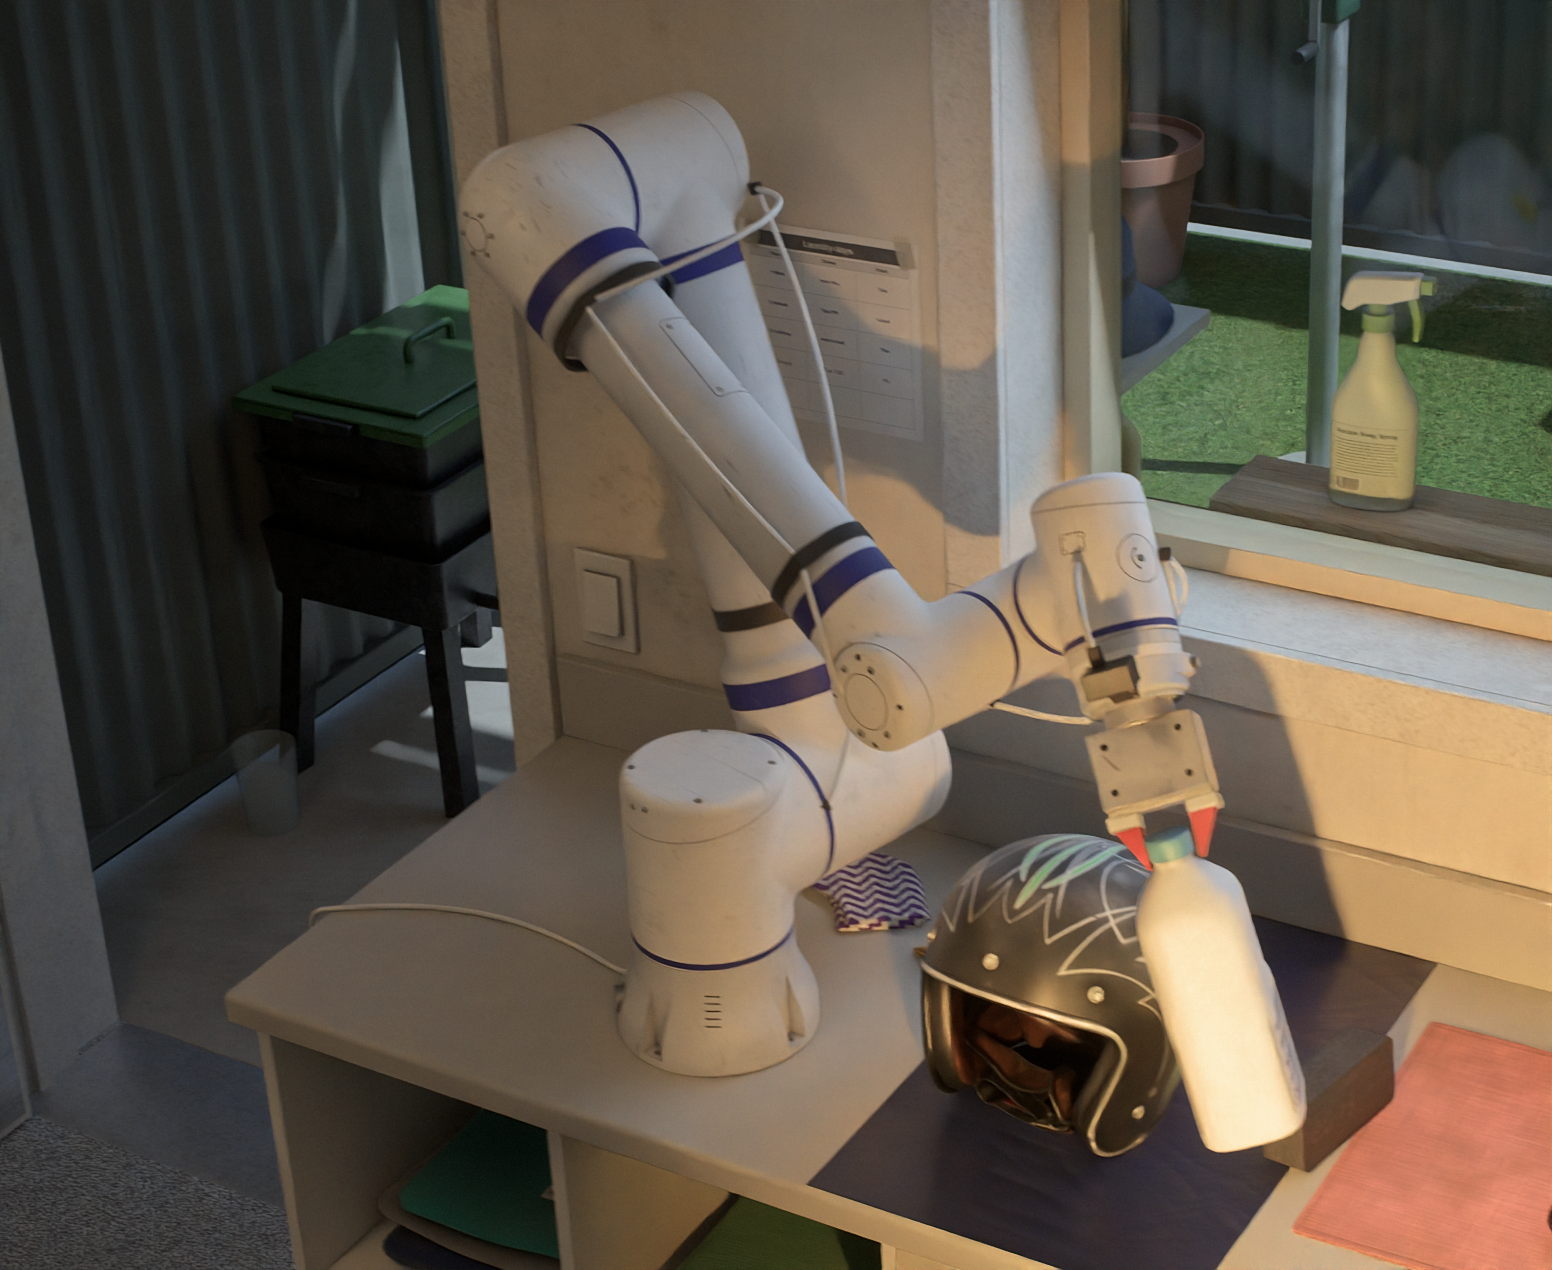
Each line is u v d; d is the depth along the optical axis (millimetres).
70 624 4850
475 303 3306
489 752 5364
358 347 5162
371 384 5008
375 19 5215
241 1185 4275
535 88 3161
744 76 3015
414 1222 3260
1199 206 7470
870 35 2918
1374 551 3065
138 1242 4175
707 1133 2814
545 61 3139
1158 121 7318
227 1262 4126
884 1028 2950
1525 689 2861
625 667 3436
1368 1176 2697
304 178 5122
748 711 2926
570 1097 2876
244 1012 3058
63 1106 4465
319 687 5426
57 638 4857
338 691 5475
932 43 2864
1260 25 7216
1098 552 2564
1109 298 3095
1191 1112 2801
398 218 5382
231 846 5121
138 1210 4239
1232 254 7406
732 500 2645
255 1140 4366
